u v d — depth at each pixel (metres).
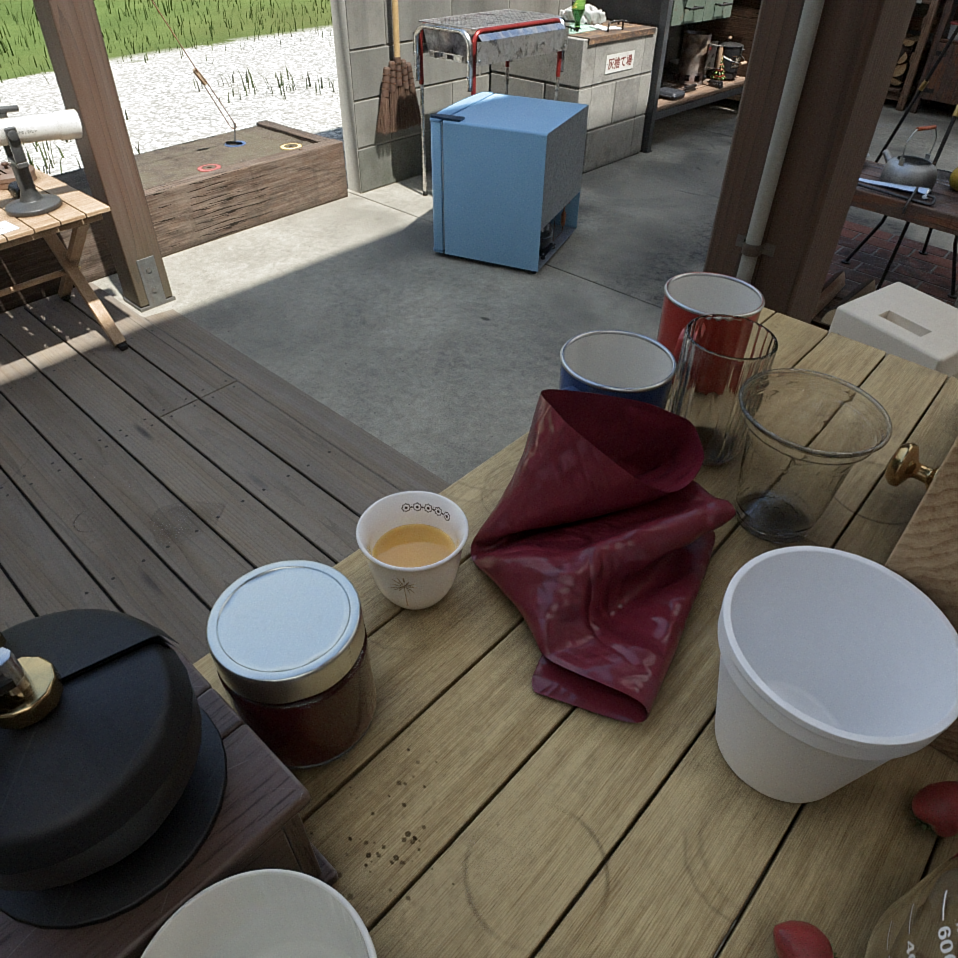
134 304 2.300
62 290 2.261
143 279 2.234
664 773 0.356
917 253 2.751
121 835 0.202
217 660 0.306
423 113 2.913
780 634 0.372
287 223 2.879
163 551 1.465
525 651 0.412
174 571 1.430
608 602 0.424
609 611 0.423
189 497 1.593
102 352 2.071
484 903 0.308
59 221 1.774
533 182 2.309
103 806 0.196
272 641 0.315
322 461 1.697
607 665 0.379
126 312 2.263
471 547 0.463
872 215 3.099
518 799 0.345
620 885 0.314
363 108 2.952
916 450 0.483
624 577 0.426
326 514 1.558
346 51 2.786
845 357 0.674
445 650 0.412
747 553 0.474
